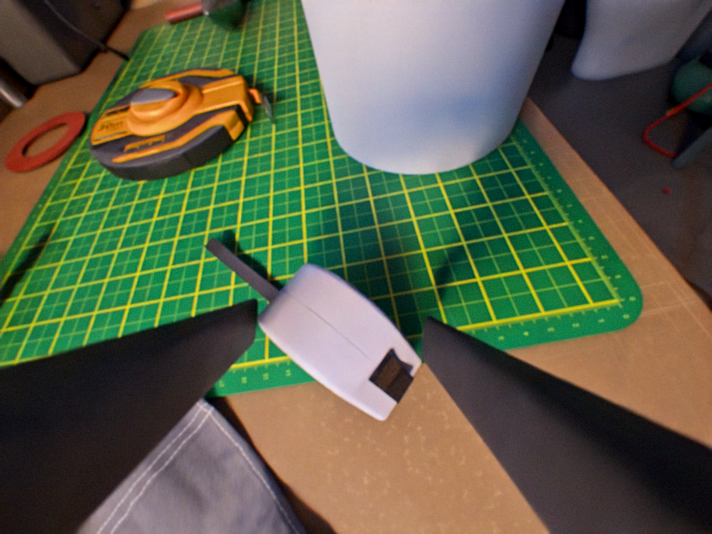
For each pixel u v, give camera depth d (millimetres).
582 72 1472
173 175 224
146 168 215
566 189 170
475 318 141
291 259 175
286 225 190
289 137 238
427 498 112
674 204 1053
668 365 121
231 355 89
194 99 239
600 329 129
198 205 213
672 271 140
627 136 1250
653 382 118
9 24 333
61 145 289
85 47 405
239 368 146
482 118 159
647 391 117
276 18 374
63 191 252
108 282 190
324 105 253
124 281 188
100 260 201
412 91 142
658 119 1272
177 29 415
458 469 115
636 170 1154
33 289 198
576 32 1652
